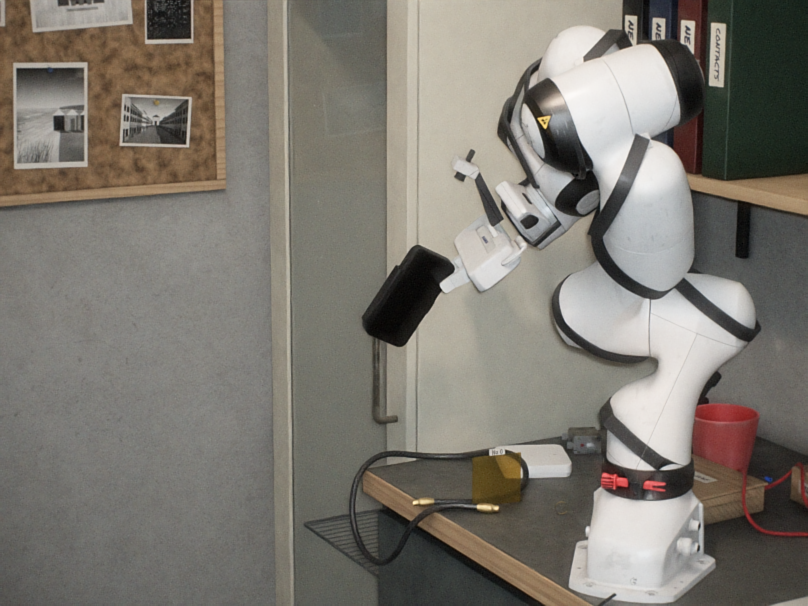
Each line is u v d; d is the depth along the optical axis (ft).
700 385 7.192
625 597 7.025
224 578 10.785
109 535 10.349
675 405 7.167
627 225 6.563
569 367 9.348
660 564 7.060
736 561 7.466
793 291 8.927
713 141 8.205
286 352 10.179
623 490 7.233
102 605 10.416
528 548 7.620
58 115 9.655
